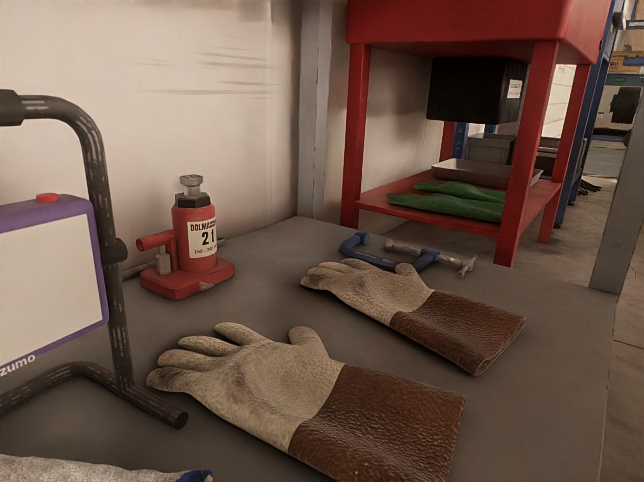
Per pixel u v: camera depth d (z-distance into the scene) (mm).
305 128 938
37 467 280
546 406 429
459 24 829
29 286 296
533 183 1346
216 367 417
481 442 381
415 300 603
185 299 604
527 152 830
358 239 826
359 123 1024
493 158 1840
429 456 352
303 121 936
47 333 314
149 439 369
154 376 424
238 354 428
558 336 553
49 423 381
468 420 406
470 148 1884
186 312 571
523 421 408
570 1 727
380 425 383
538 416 415
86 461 345
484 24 805
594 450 378
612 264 674
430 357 498
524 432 395
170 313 567
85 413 394
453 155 1822
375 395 408
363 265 694
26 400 406
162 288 602
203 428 383
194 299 605
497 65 1182
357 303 576
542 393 447
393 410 396
